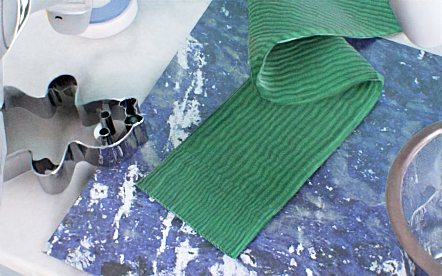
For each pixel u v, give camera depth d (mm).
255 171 517
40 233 509
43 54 594
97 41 598
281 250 490
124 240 500
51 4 330
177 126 546
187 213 502
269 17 560
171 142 539
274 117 540
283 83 549
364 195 508
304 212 503
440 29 273
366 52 573
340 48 555
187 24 602
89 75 580
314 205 506
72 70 583
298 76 551
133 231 503
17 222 515
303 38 567
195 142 532
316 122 535
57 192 520
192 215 501
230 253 485
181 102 558
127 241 499
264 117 540
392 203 341
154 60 584
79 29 449
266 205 502
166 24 603
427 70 561
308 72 551
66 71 583
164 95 562
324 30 553
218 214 500
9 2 253
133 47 592
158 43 593
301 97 541
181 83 567
